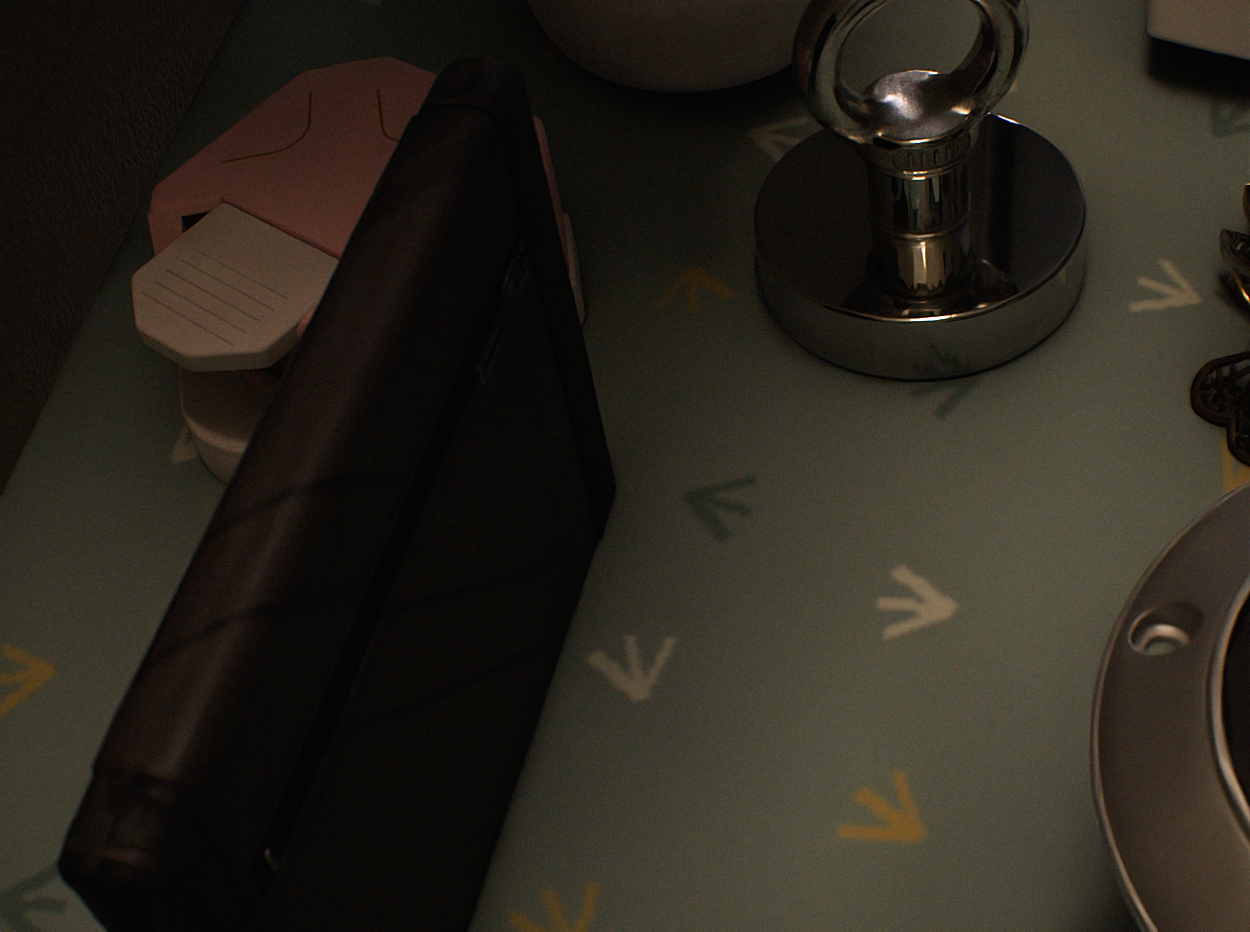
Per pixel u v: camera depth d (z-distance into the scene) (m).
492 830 0.287
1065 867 0.275
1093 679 0.295
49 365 0.431
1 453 0.412
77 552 0.342
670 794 0.292
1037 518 0.318
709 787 0.292
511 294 0.267
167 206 0.345
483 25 0.431
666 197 0.383
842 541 0.320
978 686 0.298
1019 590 0.308
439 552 0.254
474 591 0.266
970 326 0.331
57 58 0.428
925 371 0.339
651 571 0.321
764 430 0.339
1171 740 0.214
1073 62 0.395
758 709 0.300
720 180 0.384
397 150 0.258
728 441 0.338
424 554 0.250
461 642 0.263
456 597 0.260
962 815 0.283
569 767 0.298
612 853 0.287
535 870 0.287
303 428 0.225
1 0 0.403
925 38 0.406
